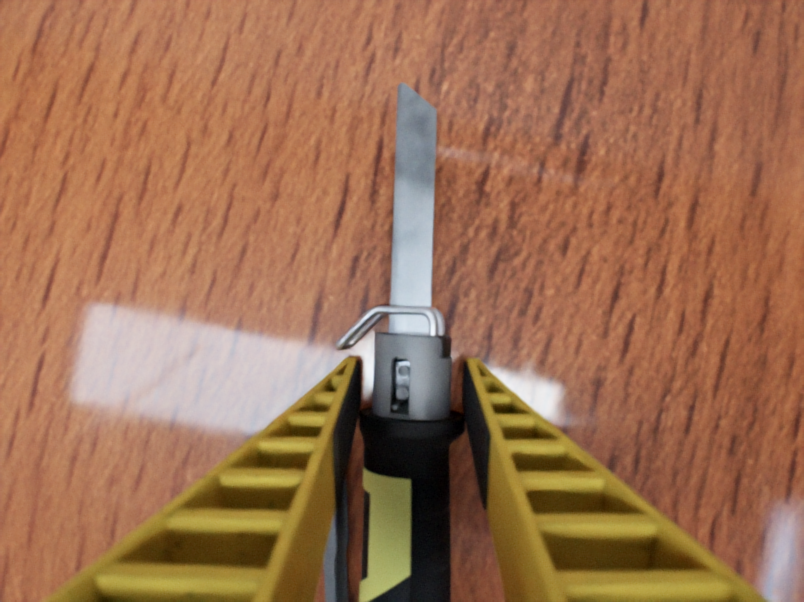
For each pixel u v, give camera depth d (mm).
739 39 194
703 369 186
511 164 189
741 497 184
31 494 178
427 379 156
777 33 194
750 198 190
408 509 153
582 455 107
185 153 186
